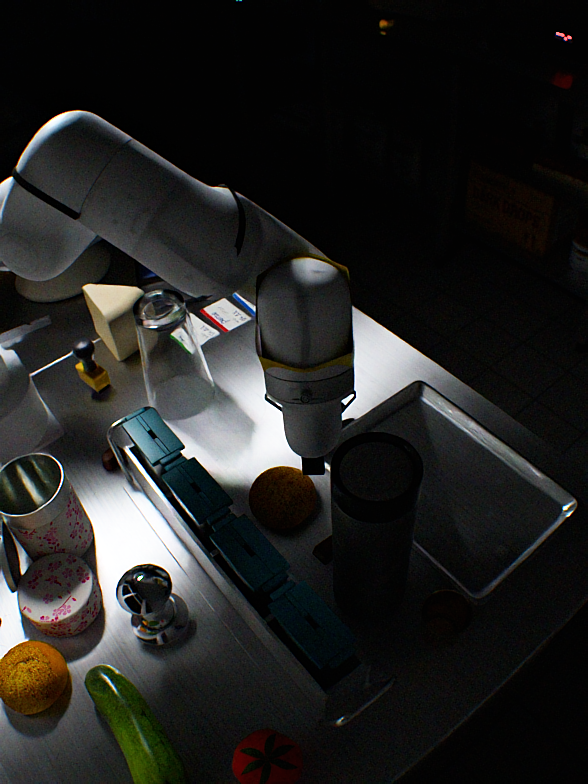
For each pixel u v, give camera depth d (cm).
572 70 174.8
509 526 63.8
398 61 293.5
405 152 249.7
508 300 233.8
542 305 230.4
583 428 186.2
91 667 56.3
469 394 77.9
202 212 45.2
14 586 59.1
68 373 86.8
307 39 529.7
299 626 47.6
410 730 50.1
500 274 246.1
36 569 60.7
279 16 244.4
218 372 84.4
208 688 54.4
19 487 64.7
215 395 81.4
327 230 278.1
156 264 46.7
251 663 56.0
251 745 46.6
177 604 58.8
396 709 51.6
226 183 319.9
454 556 62.0
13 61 612.5
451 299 236.4
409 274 249.8
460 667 53.7
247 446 74.9
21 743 50.6
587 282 203.4
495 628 56.1
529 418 191.2
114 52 400.2
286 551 64.4
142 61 383.8
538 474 66.9
